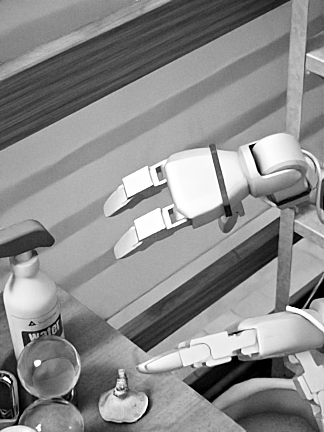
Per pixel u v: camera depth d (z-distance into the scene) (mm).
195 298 1894
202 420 1166
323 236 1799
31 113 1337
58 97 1361
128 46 1417
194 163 1002
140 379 1223
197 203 980
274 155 985
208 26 1531
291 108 1687
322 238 1802
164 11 1439
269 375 2335
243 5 1571
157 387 1211
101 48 1378
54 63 1324
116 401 1166
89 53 1365
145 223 1001
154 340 1855
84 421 1172
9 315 1183
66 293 1357
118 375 1164
